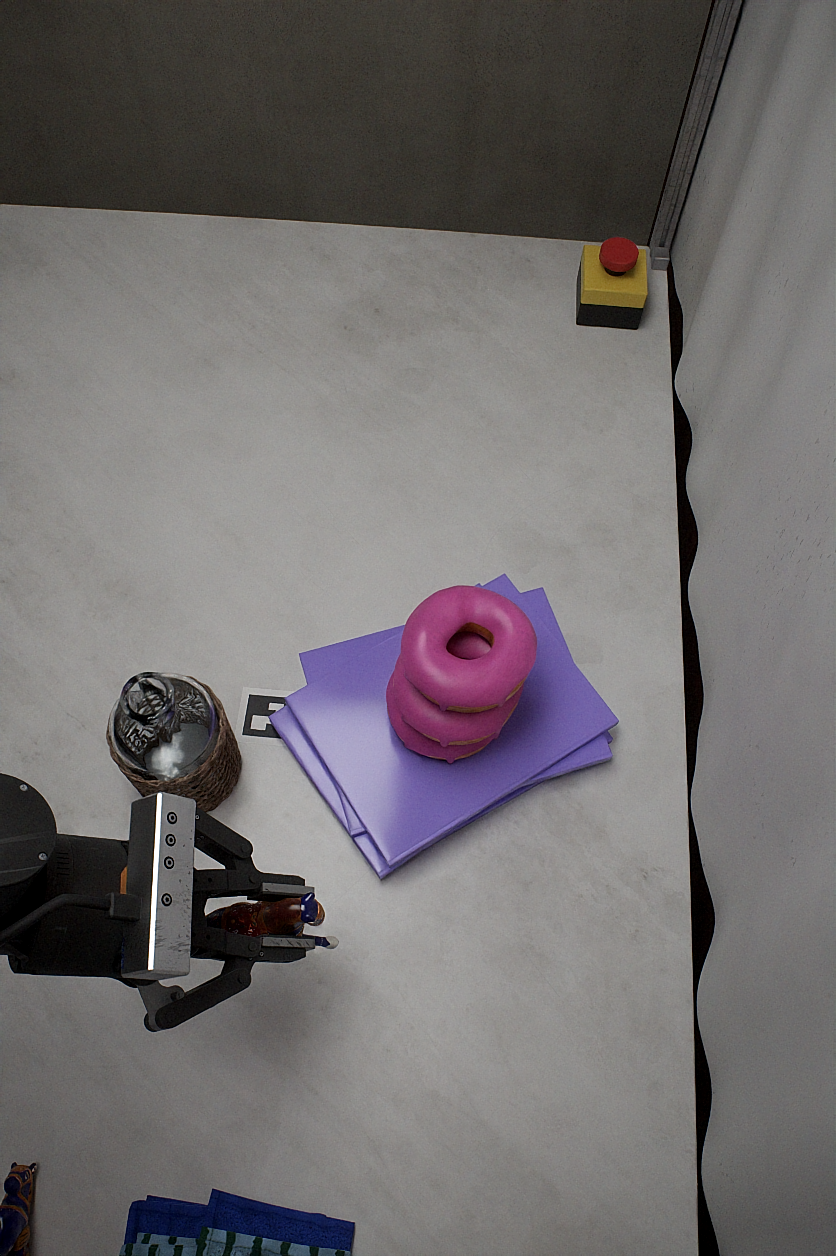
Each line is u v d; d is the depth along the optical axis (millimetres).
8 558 946
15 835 461
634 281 1044
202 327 1078
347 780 814
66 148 1492
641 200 1501
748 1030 665
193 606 925
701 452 941
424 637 742
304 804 843
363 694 848
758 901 695
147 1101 738
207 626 916
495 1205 710
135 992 773
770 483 738
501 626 754
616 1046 760
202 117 1429
